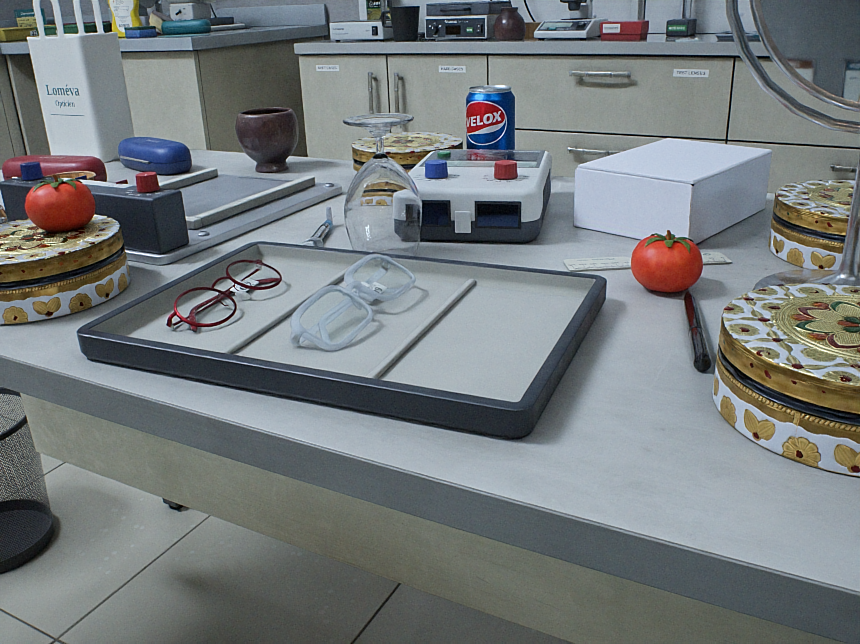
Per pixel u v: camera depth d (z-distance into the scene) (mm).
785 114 1824
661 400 471
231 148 2456
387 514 936
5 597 1388
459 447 431
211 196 966
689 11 2117
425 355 528
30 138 2769
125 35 2413
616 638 837
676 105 1935
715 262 694
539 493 389
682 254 610
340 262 701
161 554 1493
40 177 834
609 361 523
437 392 445
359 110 2378
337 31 2388
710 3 2143
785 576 328
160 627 1313
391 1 2545
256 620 1323
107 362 550
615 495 385
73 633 1304
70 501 1660
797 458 403
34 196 654
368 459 424
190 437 490
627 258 713
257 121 1087
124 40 2331
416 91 2263
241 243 808
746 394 422
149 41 2285
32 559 1485
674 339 552
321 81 2405
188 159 1177
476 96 973
